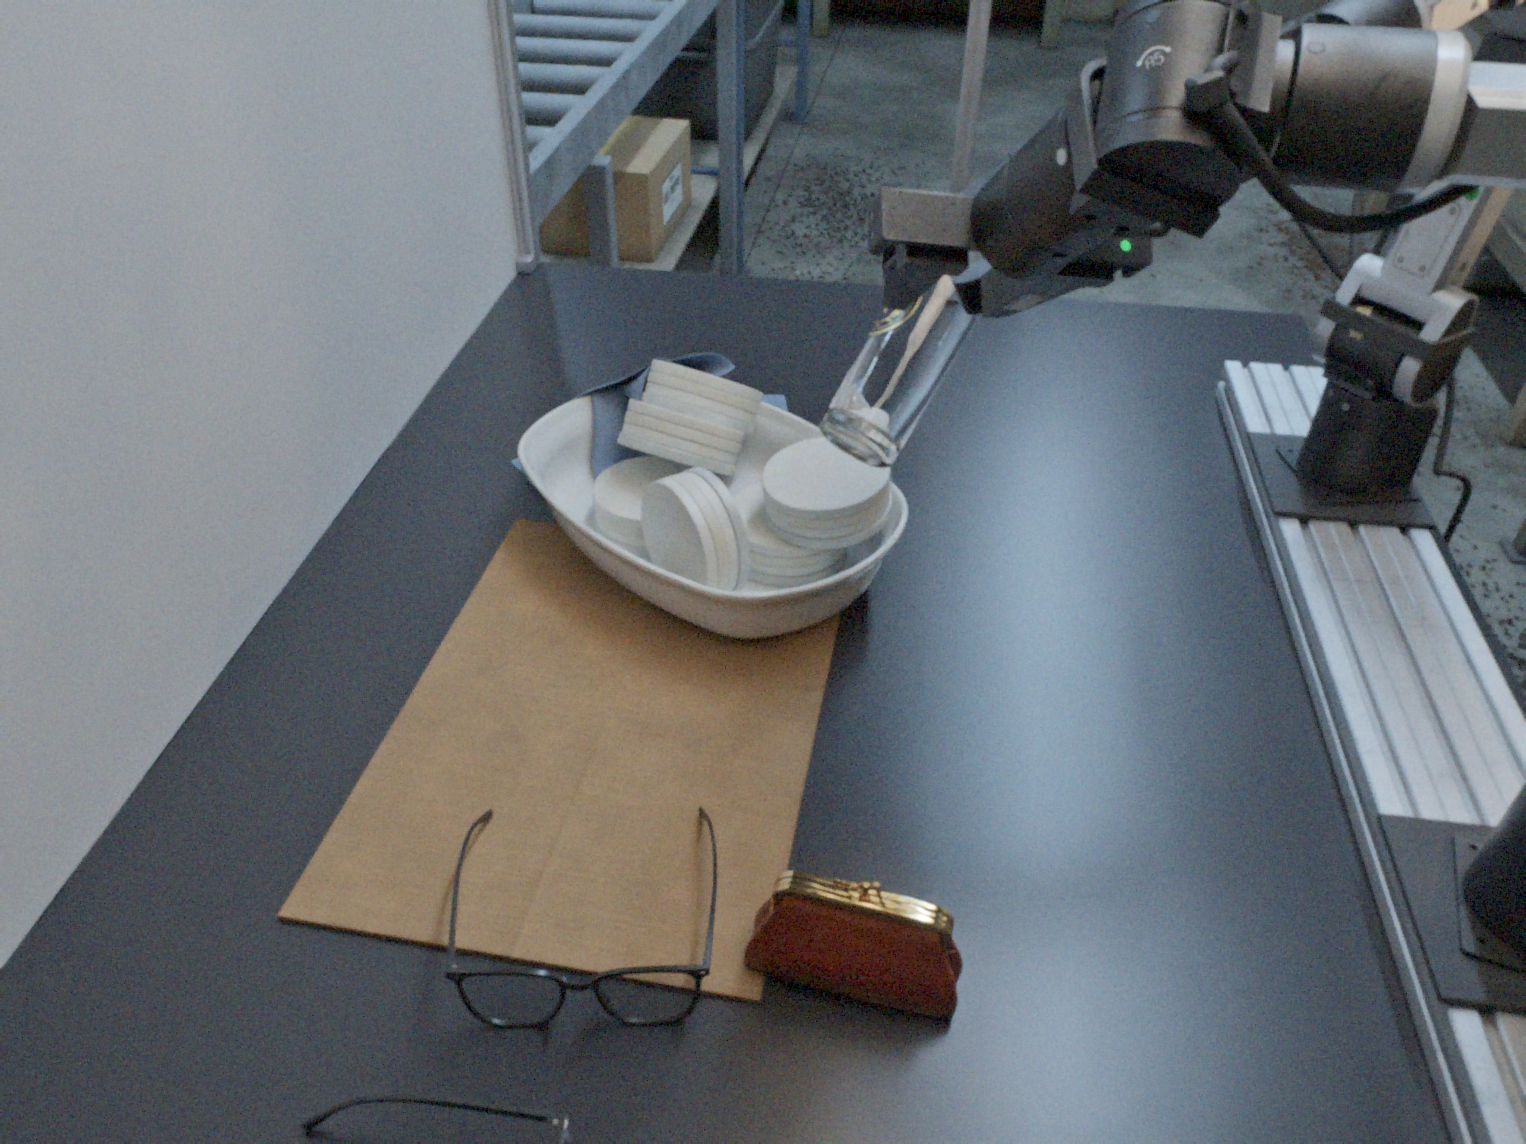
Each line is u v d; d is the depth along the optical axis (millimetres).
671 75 3250
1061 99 4562
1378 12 685
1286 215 3643
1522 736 783
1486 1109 582
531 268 1438
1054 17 5055
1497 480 2485
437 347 1223
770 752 815
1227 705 861
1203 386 1234
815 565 932
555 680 870
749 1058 643
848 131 4239
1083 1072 638
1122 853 754
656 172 2519
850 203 3686
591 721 837
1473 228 864
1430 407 951
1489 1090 590
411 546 1004
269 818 771
